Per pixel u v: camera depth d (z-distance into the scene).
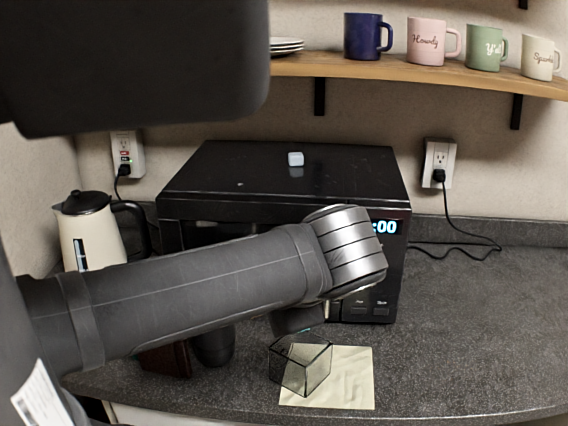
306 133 1.140
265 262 0.327
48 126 0.110
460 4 0.955
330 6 0.995
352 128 1.123
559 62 0.848
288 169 0.947
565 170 1.104
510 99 1.042
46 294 0.241
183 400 0.733
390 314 0.891
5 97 0.095
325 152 1.047
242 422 0.768
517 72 0.921
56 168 1.122
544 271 1.080
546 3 0.908
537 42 0.803
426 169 1.107
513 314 0.931
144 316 0.269
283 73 0.834
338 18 1.006
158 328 0.275
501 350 0.831
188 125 1.158
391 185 0.876
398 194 0.838
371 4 0.983
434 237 1.215
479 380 0.763
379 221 0.802
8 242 0.920
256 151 1.051
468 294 1.007
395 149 1.136
